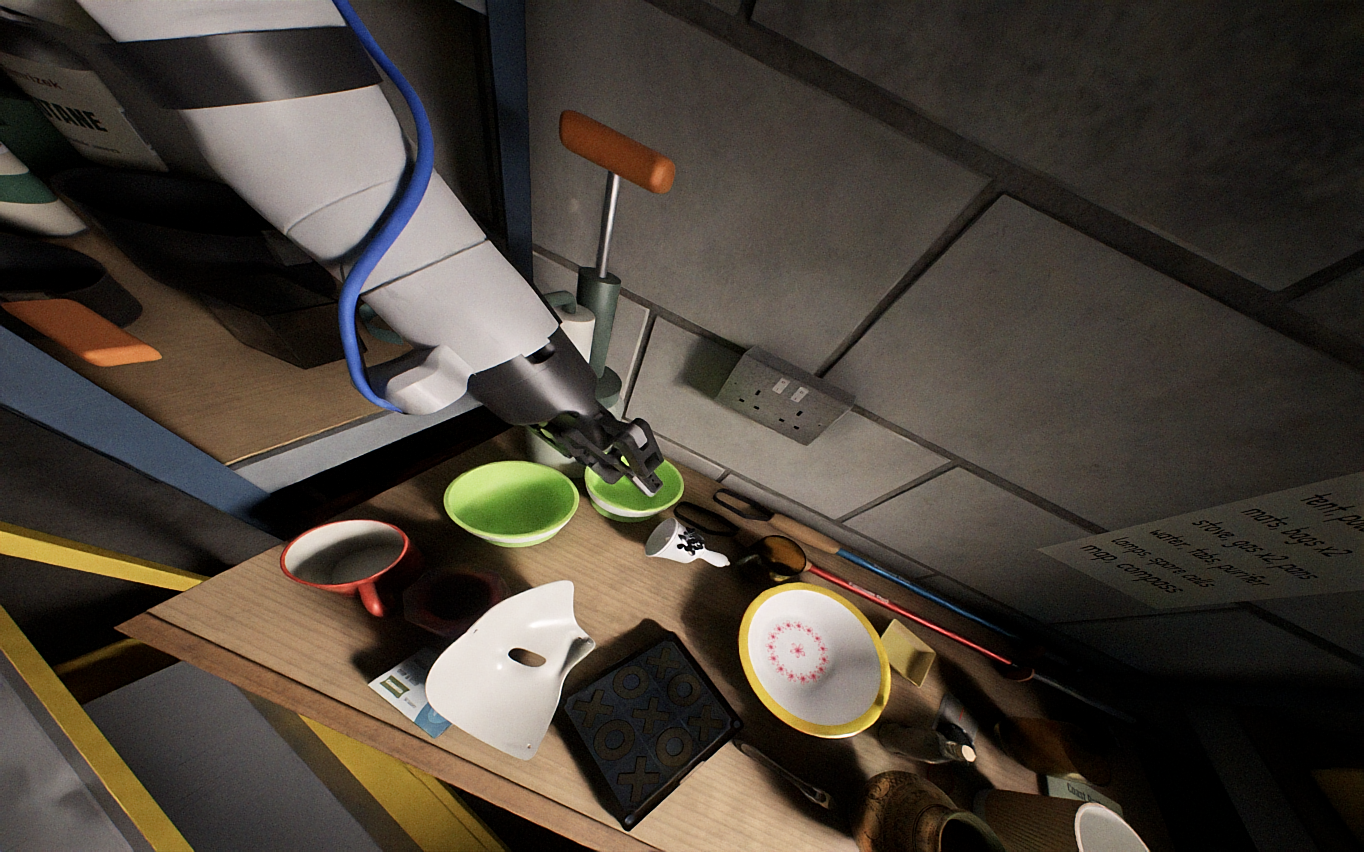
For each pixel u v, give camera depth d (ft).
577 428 0.762
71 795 0.877
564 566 1.410
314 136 0.349
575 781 1.012
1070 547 1.490
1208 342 0.863
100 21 0.270
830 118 0.807
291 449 1.083
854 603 1.791
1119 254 0.805
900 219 0.896
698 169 0.967
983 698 1.678
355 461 2.239
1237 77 0.601
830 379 1.303
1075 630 1.919
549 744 1.045
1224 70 0.600
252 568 1.078
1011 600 1.921
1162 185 0.712
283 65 0.312
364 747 2.229
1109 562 1.476
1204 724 1.707
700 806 1.069
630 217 1.125
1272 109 0.611
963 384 1.146
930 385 1.187
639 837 0.982
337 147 0.361
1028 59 0.659
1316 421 0.903
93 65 1.419
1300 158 0.637
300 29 0.309
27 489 2.990
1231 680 1.773
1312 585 1.233
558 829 0.940
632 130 0.953
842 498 1.783
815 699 1.349
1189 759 2.145
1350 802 1.426
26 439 3.206
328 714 0.935
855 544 2.049
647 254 1.196
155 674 1.938
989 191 0.810
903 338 1.106
